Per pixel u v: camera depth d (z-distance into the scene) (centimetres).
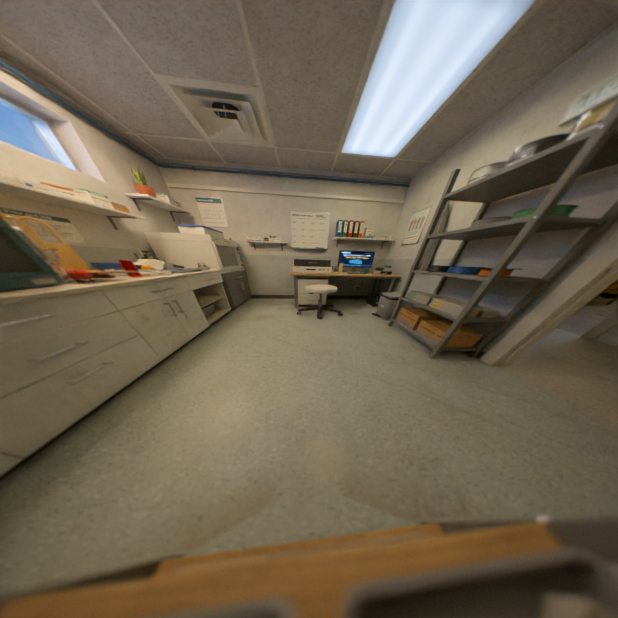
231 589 17.5
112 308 79.2
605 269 75.2
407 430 72.9
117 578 26.5
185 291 128.3
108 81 101.9
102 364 74.5
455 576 16.6
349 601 15.3
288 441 67.0
